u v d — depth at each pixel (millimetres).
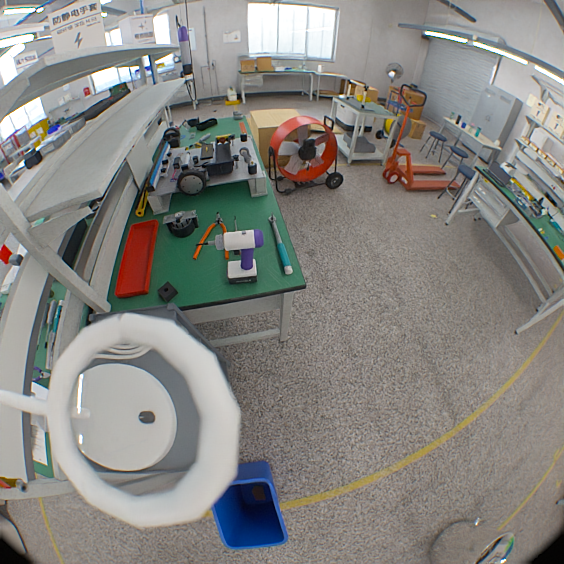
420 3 2900
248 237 582
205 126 1634
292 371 1244
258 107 4376
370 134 3554
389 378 1193
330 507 711
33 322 350
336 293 1582
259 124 2213
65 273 441
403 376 1193
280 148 1984
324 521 651
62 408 101
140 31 597
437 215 2188
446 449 838
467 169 1917
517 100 2161
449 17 2611
